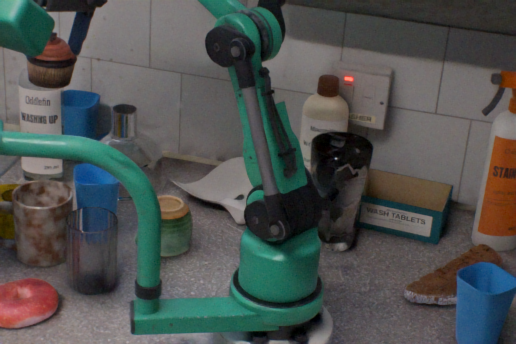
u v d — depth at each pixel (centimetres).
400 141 170.9
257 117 119.0
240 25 120.9
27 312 138.4
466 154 169.1
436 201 169.7
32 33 115.4
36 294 141.3
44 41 117.6
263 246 128.3
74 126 175.3
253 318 129.3
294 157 124.9
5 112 187.2
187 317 128.1
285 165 124.9
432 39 162.4
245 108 125.4
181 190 172.6
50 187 153.6
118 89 179.6
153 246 123.7
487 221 160.1
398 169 173.2
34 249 149.7
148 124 181.1
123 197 168.4
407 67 165.3
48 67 143.7
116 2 172.8
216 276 152.0
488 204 158.9
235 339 131.9
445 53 162.9
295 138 126.1
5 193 158.4
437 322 145.7
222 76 173.8
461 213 171.5
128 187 120.3
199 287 149.4
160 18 172.1
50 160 168.4
